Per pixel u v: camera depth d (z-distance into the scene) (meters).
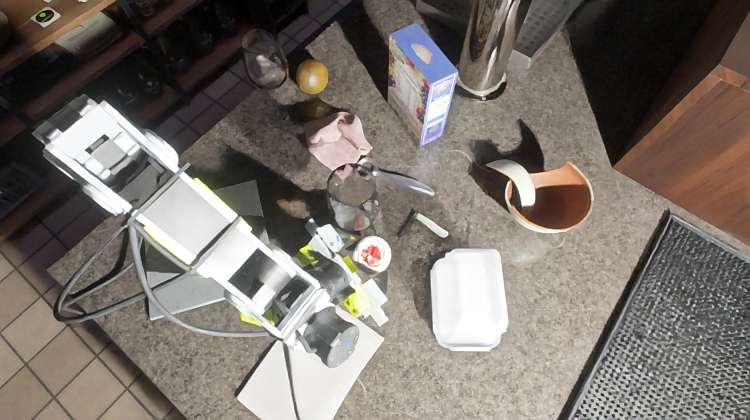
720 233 0.807
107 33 1.751
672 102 0.726
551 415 0.673
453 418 0.672
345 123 0.895
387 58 1.000
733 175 0.708
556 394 0.686
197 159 0.880
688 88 0.678
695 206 0.805
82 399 1.619
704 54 0.749
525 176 0.783
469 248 0.795
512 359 0.710
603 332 0.728
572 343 0.721
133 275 0.773
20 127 1.606
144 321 0.738
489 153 0.885
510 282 0.766
